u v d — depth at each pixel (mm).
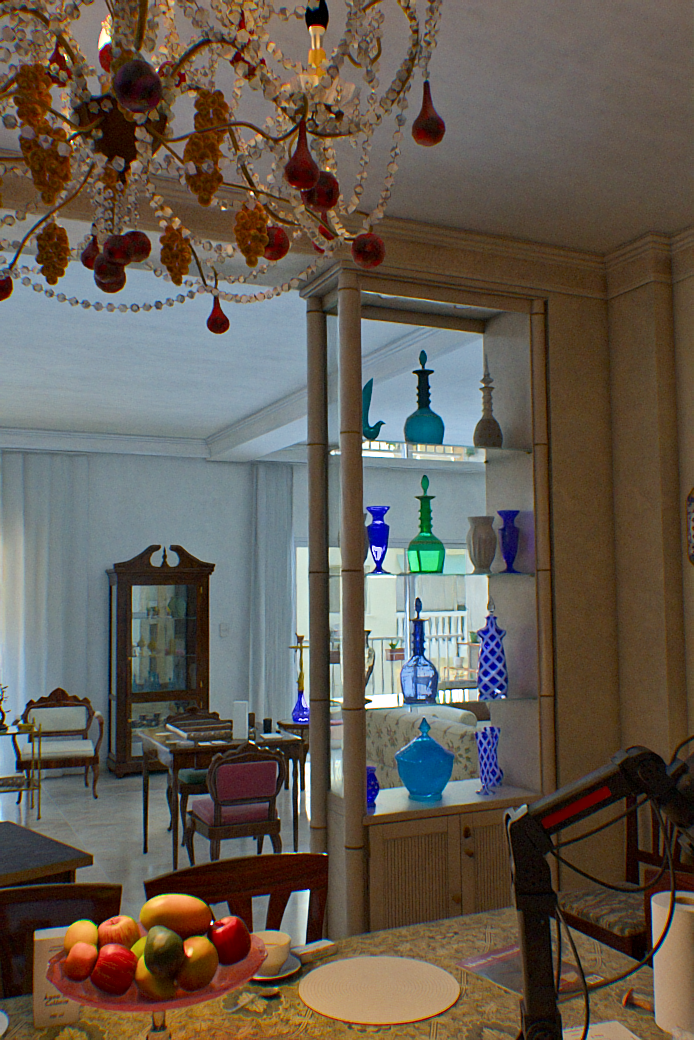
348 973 2075
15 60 2501
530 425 3946
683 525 3832
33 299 4548
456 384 6552
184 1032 1815
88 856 2745
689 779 1544
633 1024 1829
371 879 3479
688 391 3822
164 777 8170
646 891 2365
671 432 3856
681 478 3847
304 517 9477
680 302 3871
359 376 3612
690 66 2565
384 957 2163
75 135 1106
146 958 1543
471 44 2450
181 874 2375
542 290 3964
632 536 3956
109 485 8683
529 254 3877
